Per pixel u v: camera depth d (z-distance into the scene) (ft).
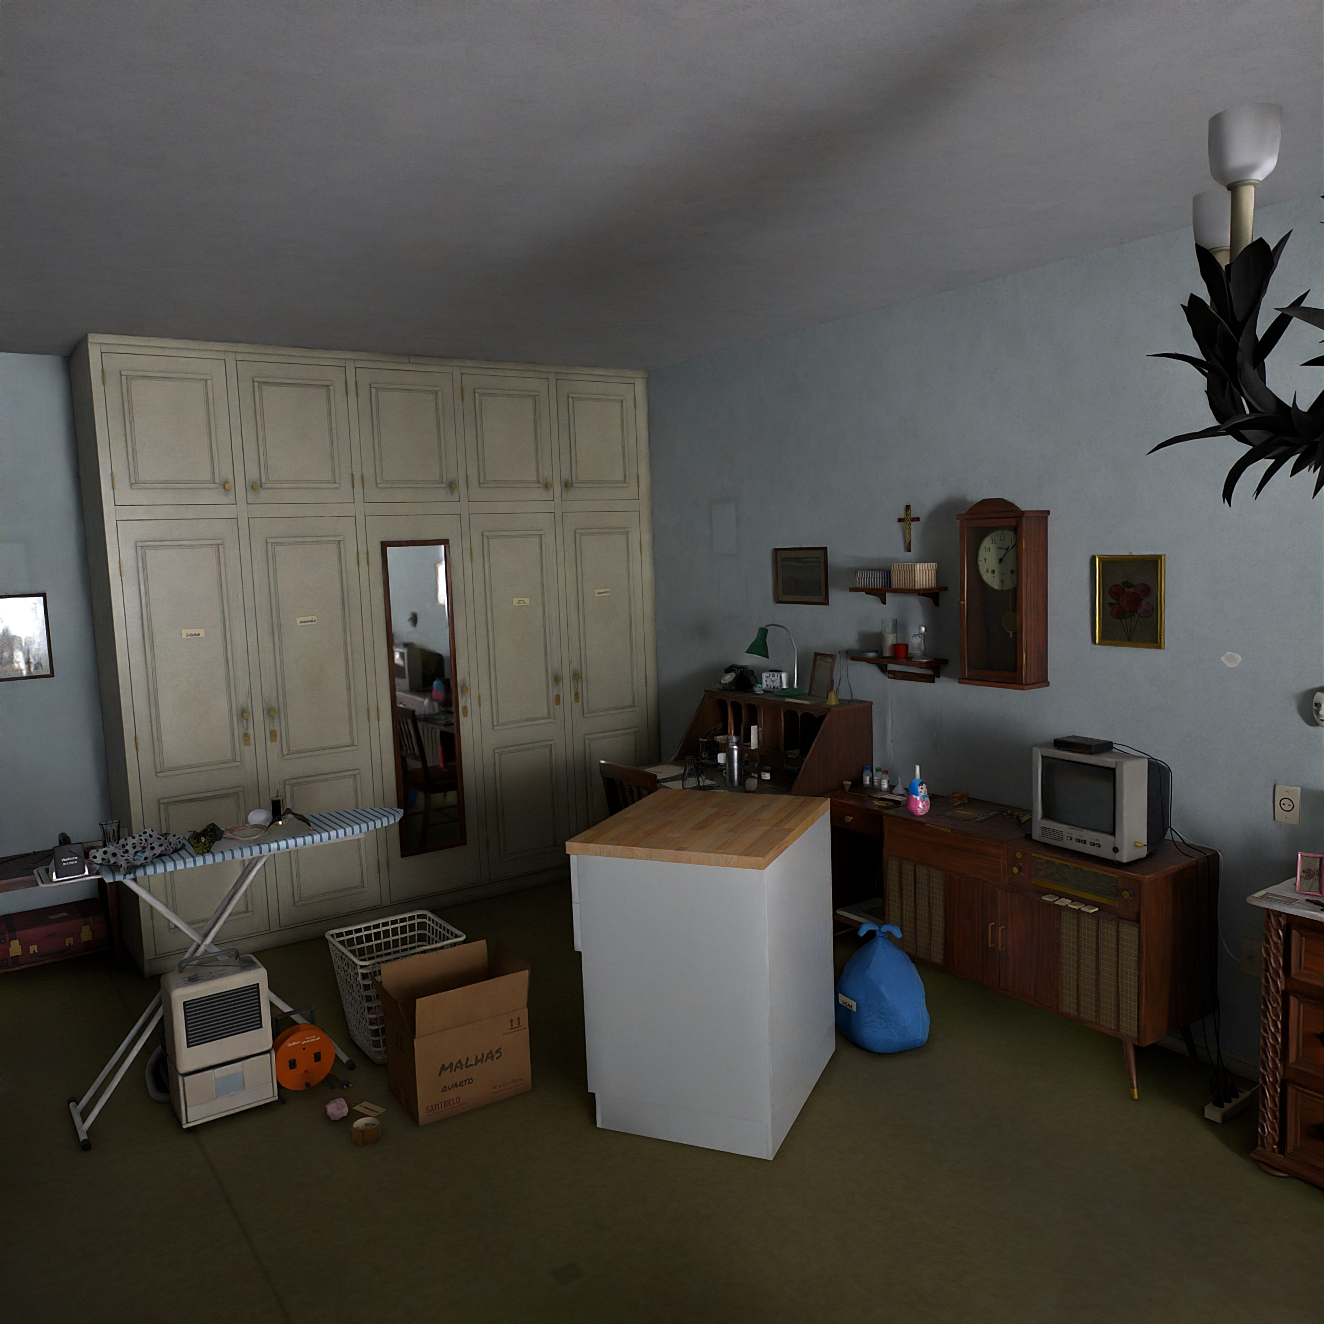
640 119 8.214
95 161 8.659
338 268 12.188
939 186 10.077
